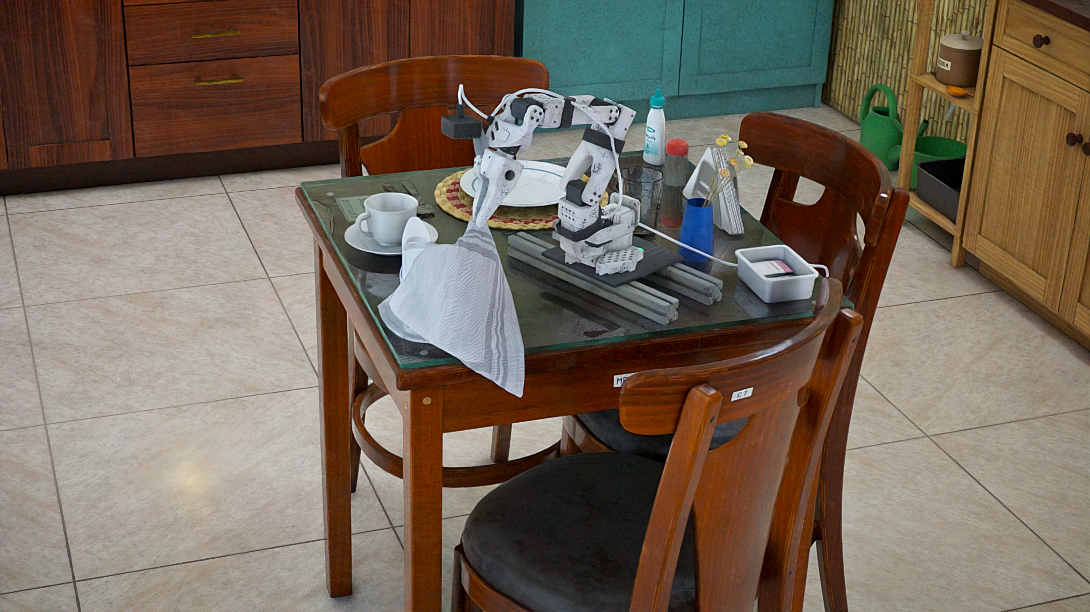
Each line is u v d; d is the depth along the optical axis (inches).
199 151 186.73
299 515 128.28
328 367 110.66
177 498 129.89
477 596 91.79
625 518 93.79
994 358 156.11
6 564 121.21
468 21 191.72
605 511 94.38
